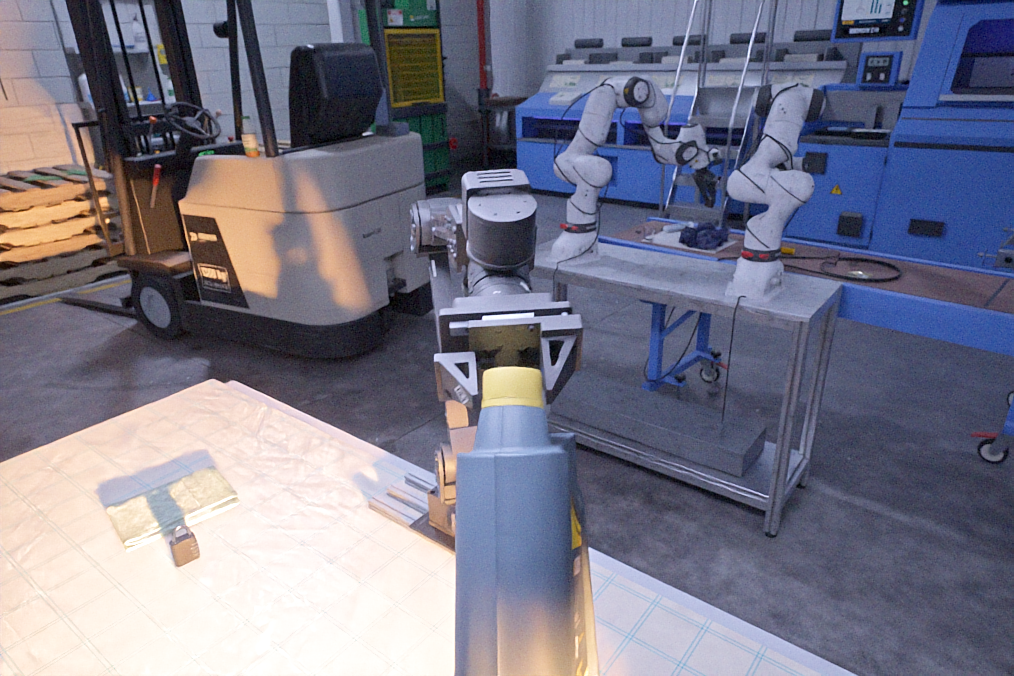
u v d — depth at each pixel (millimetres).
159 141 5884
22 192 4736
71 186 4952
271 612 1074
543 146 7492
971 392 3280
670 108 5723
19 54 5432
